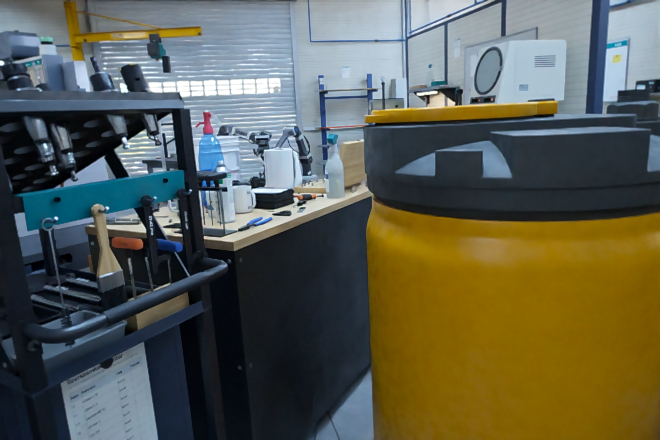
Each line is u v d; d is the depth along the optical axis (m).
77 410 1.061
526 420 1.236
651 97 6.044
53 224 0.840
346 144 2.114
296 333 1.775
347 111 8.579
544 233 1.146
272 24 7.941
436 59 5.716
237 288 1.472
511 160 1.124
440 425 1.357
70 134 1.077
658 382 1.263
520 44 3.357
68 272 1.515
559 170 1.090
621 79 6.428
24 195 0.814
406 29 8.522
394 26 8.487
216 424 1.260
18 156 1.098
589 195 1.104
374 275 1.524
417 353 1.368
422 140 1.304
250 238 1.504
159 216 1.858
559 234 1.141
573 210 1.114
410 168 1.291
